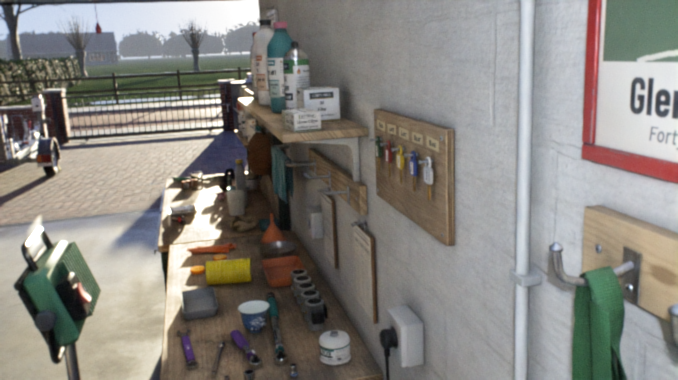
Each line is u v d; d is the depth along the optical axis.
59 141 11.993
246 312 1.669
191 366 1.467
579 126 0.614
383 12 1.164
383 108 1.221
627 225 0.533
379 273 1.366
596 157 0.572
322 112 1.448
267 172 2.637
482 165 0.826
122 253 5.187
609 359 0.509
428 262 1.061
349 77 1.451
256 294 1.901
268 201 3.068
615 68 0.541
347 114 1.503
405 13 1.052
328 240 1.822
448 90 0.910
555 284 0.683
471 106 0.841
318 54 1.758
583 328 0.551
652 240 0.506
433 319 1.065
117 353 3.448
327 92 1.441
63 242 1.145
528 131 0.675
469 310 0.915
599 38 0.557
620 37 0.532
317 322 1.606
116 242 5.502
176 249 2.377
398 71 1.114
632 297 0.533
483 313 0.869
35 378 3.228
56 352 0.988
